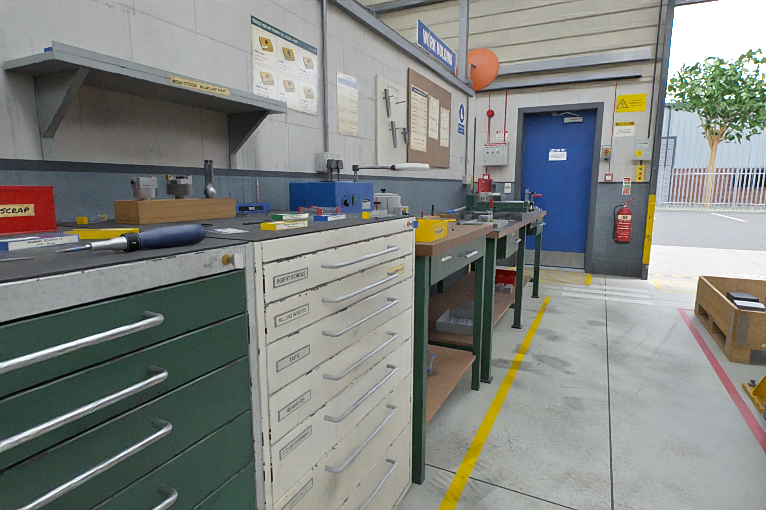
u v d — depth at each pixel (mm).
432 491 1567
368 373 1158
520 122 5602
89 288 501
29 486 461
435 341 2550
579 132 5477
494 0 5571
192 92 1182
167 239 639
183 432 634
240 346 725
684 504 1508
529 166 5797
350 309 1046
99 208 1165
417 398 1552
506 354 2843
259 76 1656
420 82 3027
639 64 4972
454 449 1815
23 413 451
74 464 501
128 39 1202
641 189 5115
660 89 4789
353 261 965
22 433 421
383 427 1270
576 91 5276
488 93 5743
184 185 1123
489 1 5600
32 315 464
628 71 4936
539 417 2071
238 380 727
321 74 2014
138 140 1248
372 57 2430
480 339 2290
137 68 1026
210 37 1445
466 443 1860
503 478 1638
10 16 964
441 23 5902
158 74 1075
